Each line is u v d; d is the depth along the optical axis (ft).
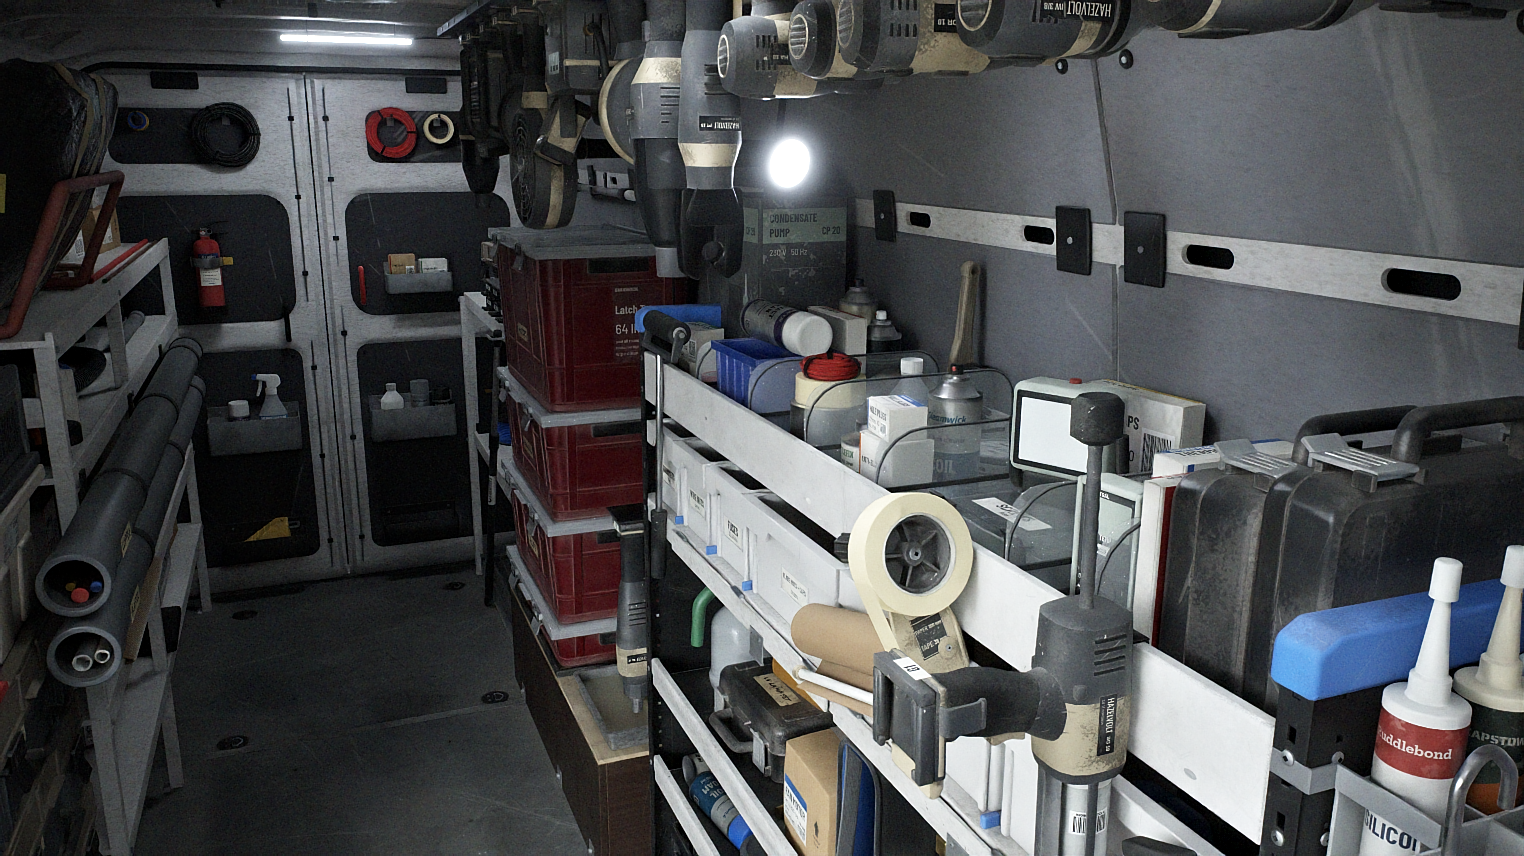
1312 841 2.494
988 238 5.367
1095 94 4.342
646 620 7.477
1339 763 2.455
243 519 13.621
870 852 5.080
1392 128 3.227
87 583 5.614
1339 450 2.648
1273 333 3.839
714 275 9.106
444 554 14.615
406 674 11.743
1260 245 3.839
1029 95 4.722
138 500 6.605
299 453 13.691
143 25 10.295
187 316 12.903
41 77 6.477
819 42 3.135
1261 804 2.568
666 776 7.371
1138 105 4.145
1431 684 2.315
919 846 4.721
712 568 6.033
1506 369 3.099
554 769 9.953
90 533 5.713
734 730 6.707
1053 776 2.927
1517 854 2.311
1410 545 2.589
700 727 6.575
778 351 6.247
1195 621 2.907
